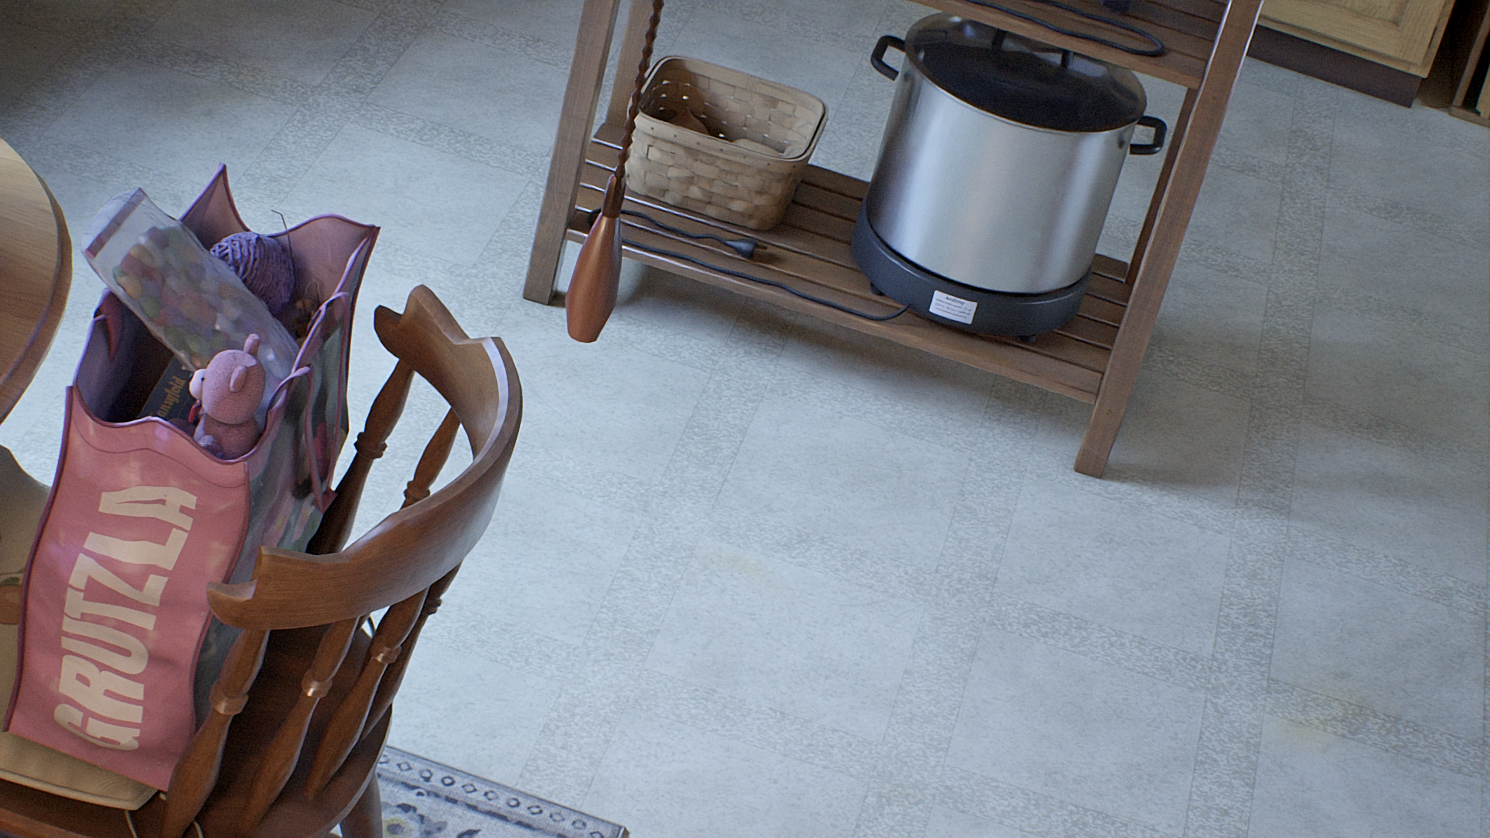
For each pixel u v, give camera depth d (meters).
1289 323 4.613
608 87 4.765
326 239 2.626
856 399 4.144
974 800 3.466
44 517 2.328
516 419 2.428
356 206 4.283
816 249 4.205
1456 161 5.272
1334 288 4.746
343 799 2.551
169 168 4.259
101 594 2.330
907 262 4.242
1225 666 3.802
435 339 2.585
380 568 2.292
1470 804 3.666
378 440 2.661
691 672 3.552
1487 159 5.312
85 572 2.322
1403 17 5.233
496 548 3.672
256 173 4.300
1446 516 4.234
